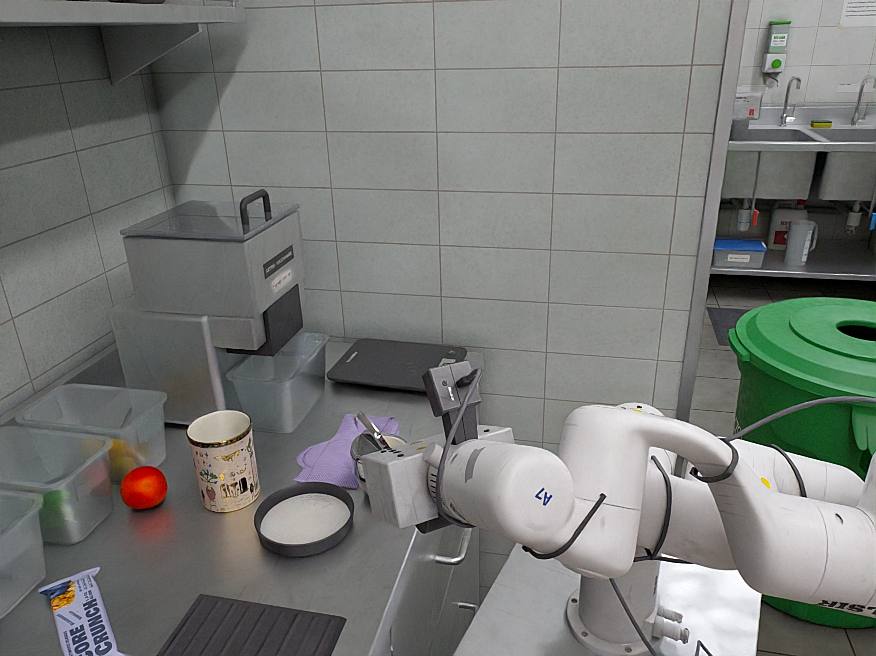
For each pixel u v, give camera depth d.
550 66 1.084
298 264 1.074
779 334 1.707
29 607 0.744
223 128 1.247
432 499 0.644
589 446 0.560
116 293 1.183
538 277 1.229
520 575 0.981
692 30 1.021
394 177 1.213
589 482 0.553
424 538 0.931
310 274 1.328
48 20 0.726
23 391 1.001
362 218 1.258
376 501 0.680
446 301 1.288
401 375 1.175
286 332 1.048
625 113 1.087
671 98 1.064
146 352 1.016
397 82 1.146
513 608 0.926
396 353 1.255
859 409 1.496
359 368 1.204
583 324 1.246
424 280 1.280
